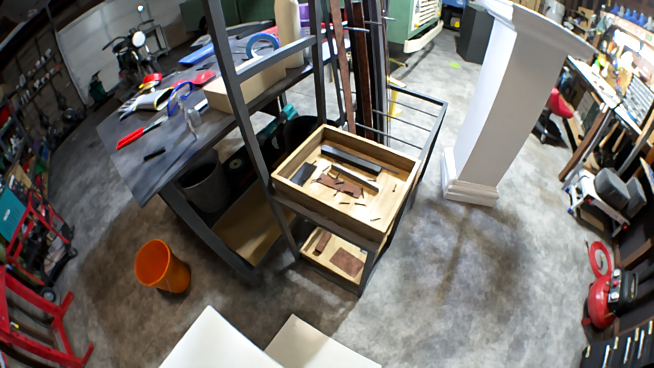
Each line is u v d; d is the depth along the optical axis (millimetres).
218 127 533
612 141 1399
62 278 959
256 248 1033
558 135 1793
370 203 708
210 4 299
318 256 1199
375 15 768
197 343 277
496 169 1220
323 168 799
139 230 1335
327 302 1099
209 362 260
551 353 737
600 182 1027
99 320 859
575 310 854
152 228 1351
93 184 1641
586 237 1165
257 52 863
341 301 1101
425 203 1454
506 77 803
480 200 1397
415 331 983
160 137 529
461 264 1186
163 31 3947
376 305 1082
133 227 1348
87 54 2463
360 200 716
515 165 1655
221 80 569
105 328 838
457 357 869
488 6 723
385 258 1240
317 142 850
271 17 2457
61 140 2463
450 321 995
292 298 1112
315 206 683
